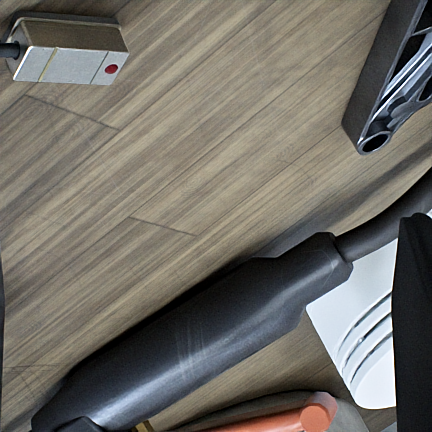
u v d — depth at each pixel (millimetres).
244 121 377
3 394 471
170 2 309
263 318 446
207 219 423
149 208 397
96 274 420
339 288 503
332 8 345
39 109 323
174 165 380
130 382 460
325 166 429
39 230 377
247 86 360
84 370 472
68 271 409
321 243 445
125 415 465
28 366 460
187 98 351
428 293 114
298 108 385
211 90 353
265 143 395
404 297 124
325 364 625
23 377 466
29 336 438
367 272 492
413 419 120
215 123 370
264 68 356
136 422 470
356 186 456
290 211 448
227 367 460
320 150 417
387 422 790
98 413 465
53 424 475
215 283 459
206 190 404
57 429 471
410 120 429
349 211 472
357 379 505
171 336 456
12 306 412
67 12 294
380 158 444
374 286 489
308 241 449
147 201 392
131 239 410
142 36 316
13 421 499
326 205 458
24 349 445
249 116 376
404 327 124
